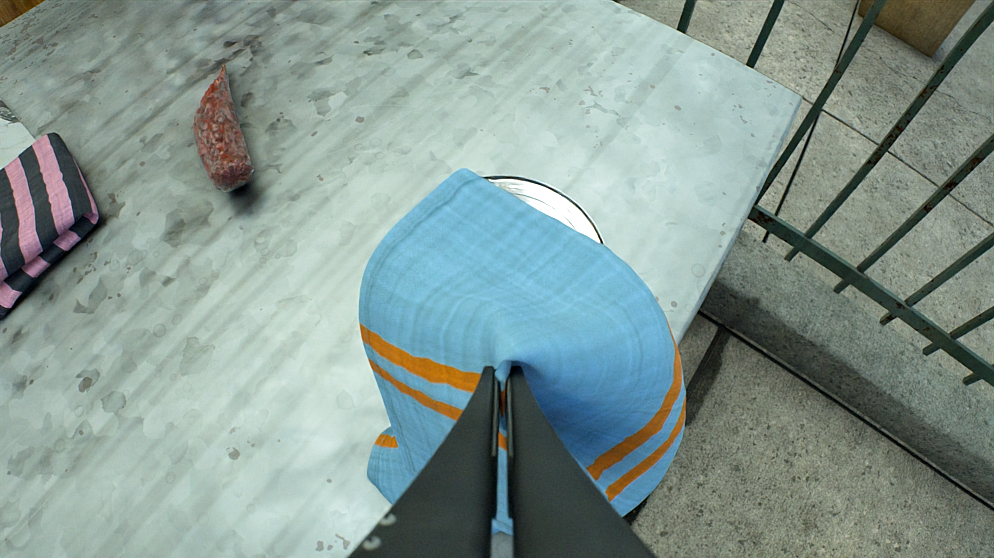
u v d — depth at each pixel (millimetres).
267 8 439
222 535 234
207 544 231
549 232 187
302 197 334
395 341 177
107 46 420
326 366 280
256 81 389
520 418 117
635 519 944
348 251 316
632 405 187
